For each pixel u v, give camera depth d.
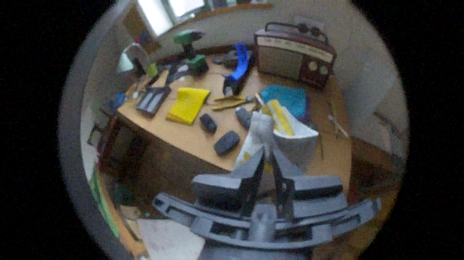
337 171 0.188
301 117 0.244
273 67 0.332
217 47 0.579
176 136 0.332
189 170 1.199
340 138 0.219
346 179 0.169
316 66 0.228
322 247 0.459
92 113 0.681
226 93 0.364
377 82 0.121
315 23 0.230
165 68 0.619
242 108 0.305
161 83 0.541
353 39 0.162
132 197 1.092
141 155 1.420
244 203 0.058
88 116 0.612
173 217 0.054
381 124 0.271
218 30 0.486
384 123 0.258
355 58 0.239
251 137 0.148
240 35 0.488
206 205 0.056
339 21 0.141
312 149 0.111
